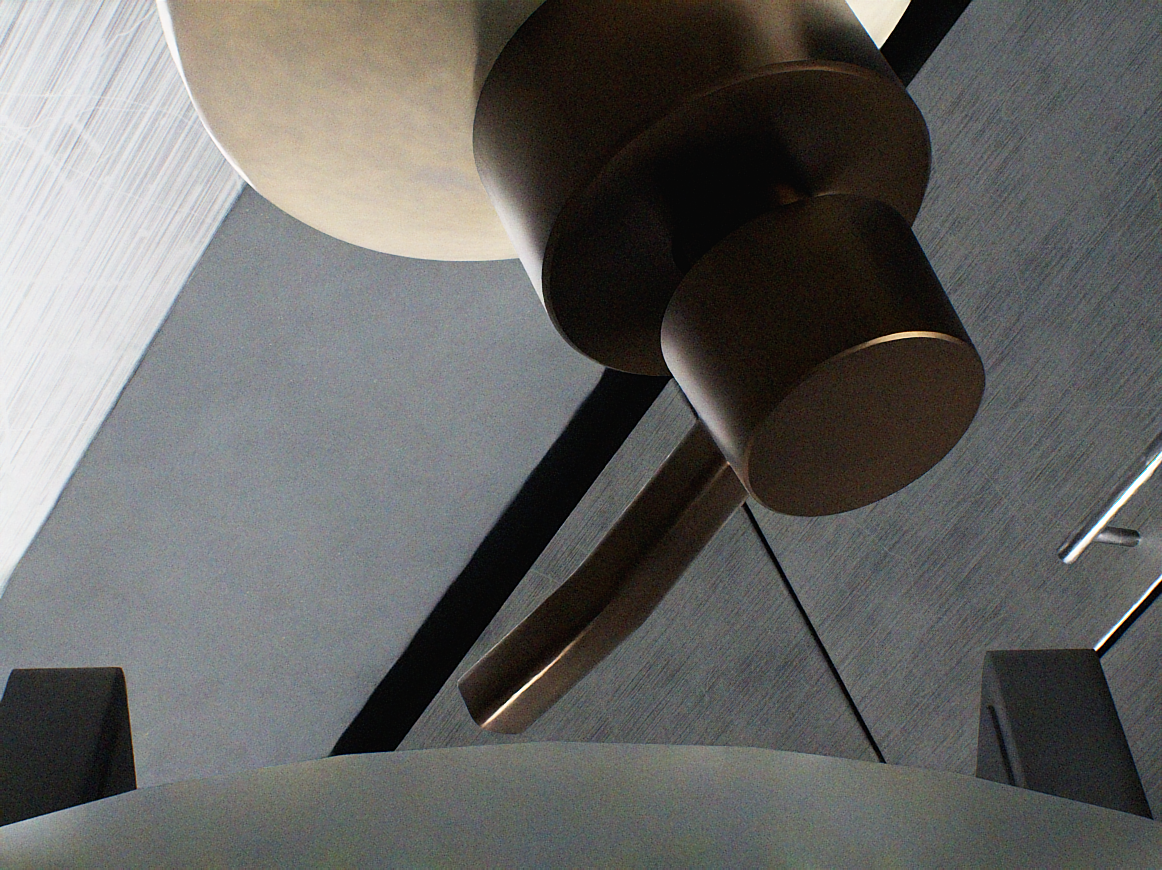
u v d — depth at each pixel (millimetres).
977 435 1617
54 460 429
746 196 199
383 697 2128
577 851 68
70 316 407
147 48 375
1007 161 1623
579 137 195
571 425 1965
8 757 100
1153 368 1517
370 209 227
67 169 386
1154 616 1496
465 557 2034
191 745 2082
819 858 68
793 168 201
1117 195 1552
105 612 1928
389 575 2016
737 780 72
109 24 369
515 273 1824
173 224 401
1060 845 71
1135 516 1515
